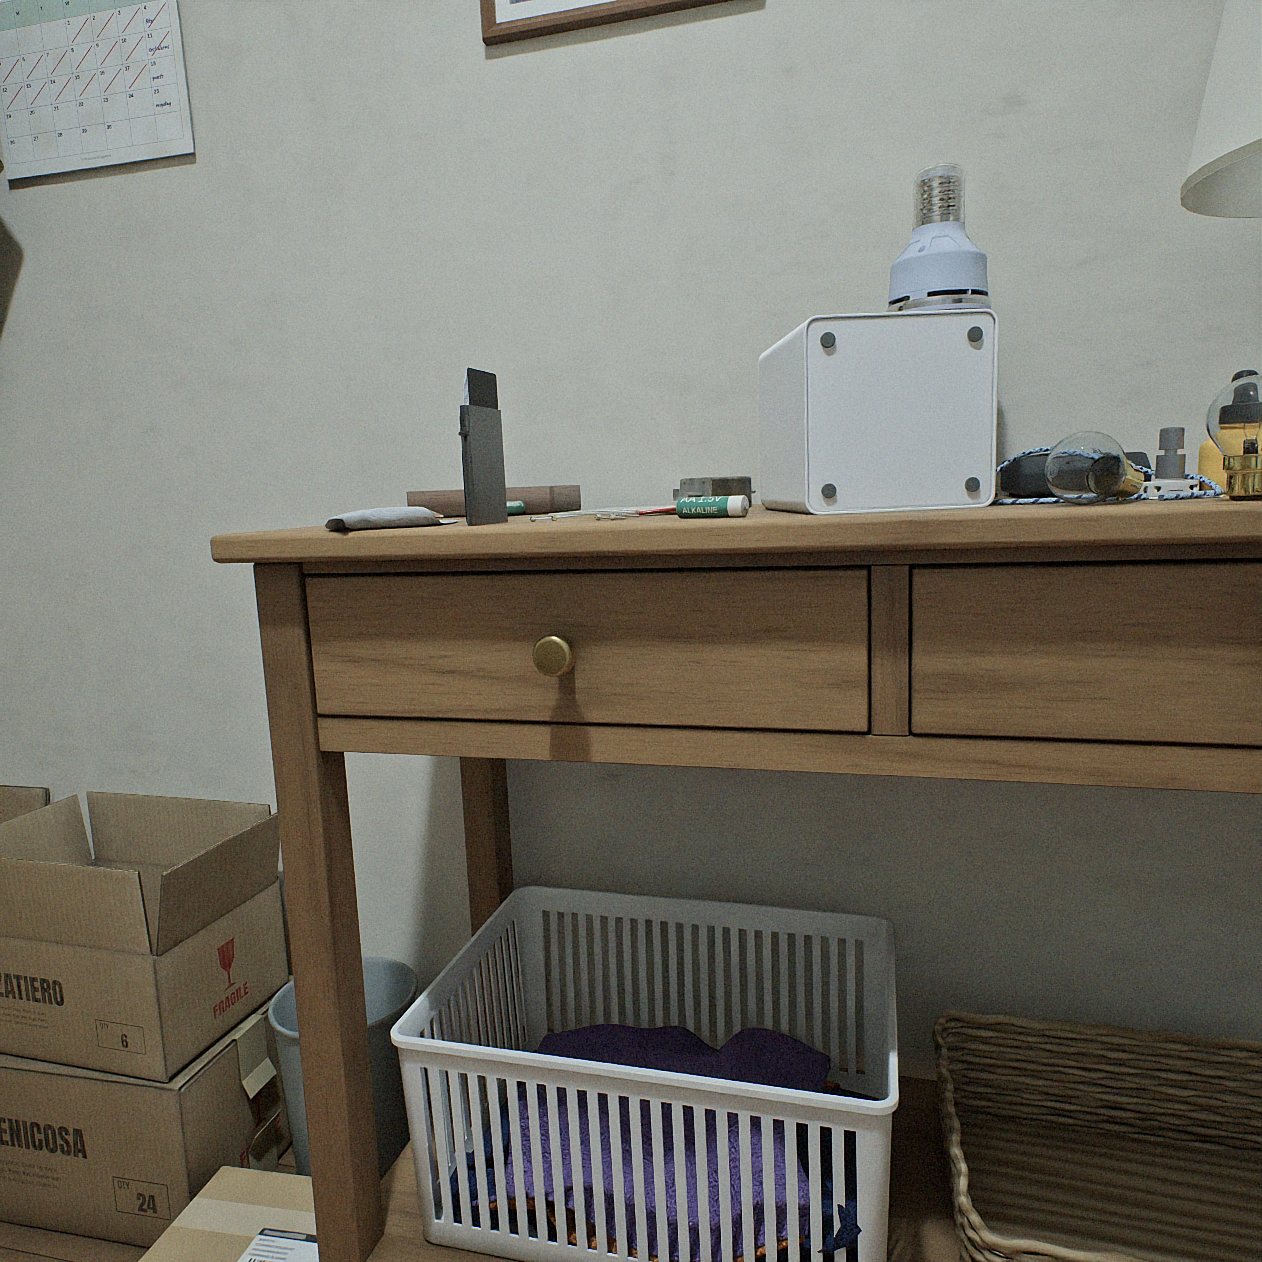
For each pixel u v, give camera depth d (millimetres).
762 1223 738
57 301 1186
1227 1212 806
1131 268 861
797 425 622
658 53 944
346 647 701
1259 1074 867
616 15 938
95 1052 1021
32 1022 1044
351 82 1037
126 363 1173
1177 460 664
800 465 619
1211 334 852
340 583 693
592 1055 959
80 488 1222
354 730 712
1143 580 547
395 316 1065
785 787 1026
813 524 570
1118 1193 829
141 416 1179
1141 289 862
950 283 783
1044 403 897
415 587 677
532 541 621
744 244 950
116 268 1155
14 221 1185
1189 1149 879
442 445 1074
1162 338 863
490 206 1015
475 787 1051
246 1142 1093
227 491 1162
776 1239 715
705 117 941
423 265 1047
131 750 1266
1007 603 569
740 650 618
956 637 580
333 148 1054
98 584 1238
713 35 928
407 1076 779
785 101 919
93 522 1225
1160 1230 789
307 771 723
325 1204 783
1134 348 870
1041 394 897
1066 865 958
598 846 1099
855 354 599
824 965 1045
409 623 683
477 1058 756
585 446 1028
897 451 609
